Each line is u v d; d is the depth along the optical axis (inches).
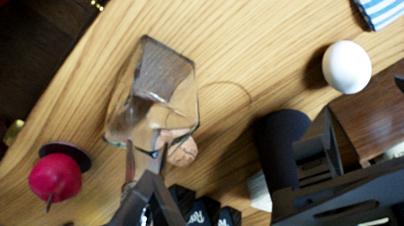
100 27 8.24
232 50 9.24
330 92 11.01
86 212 17.91
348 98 10.73
